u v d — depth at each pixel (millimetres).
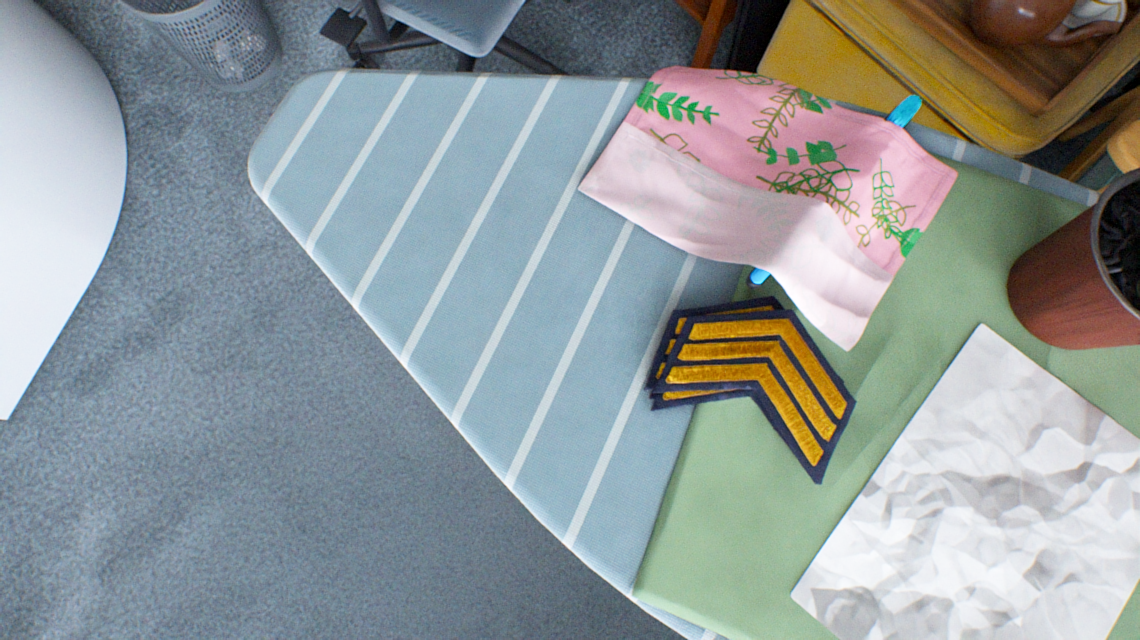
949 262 387
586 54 1474
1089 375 369
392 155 404
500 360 369
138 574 1168
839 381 356
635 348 372
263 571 1171
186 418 1244
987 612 334
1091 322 326
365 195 396
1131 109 1121
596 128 410
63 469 1216
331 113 411
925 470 354
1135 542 344
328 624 1148
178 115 1422
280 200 395
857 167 383
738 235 377
